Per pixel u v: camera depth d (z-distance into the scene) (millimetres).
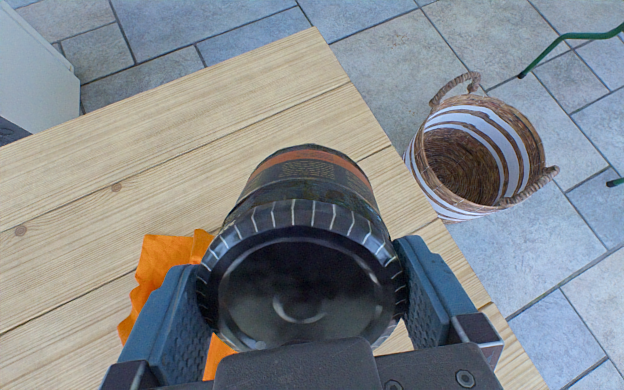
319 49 563
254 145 501
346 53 1481
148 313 106
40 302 419
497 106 1075
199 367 119
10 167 473
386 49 1498
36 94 1103
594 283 1201
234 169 487
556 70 1501
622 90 1480
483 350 87
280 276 117
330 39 1502
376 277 115
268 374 57
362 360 58
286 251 112
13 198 459
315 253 112
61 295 422
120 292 426
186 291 116
